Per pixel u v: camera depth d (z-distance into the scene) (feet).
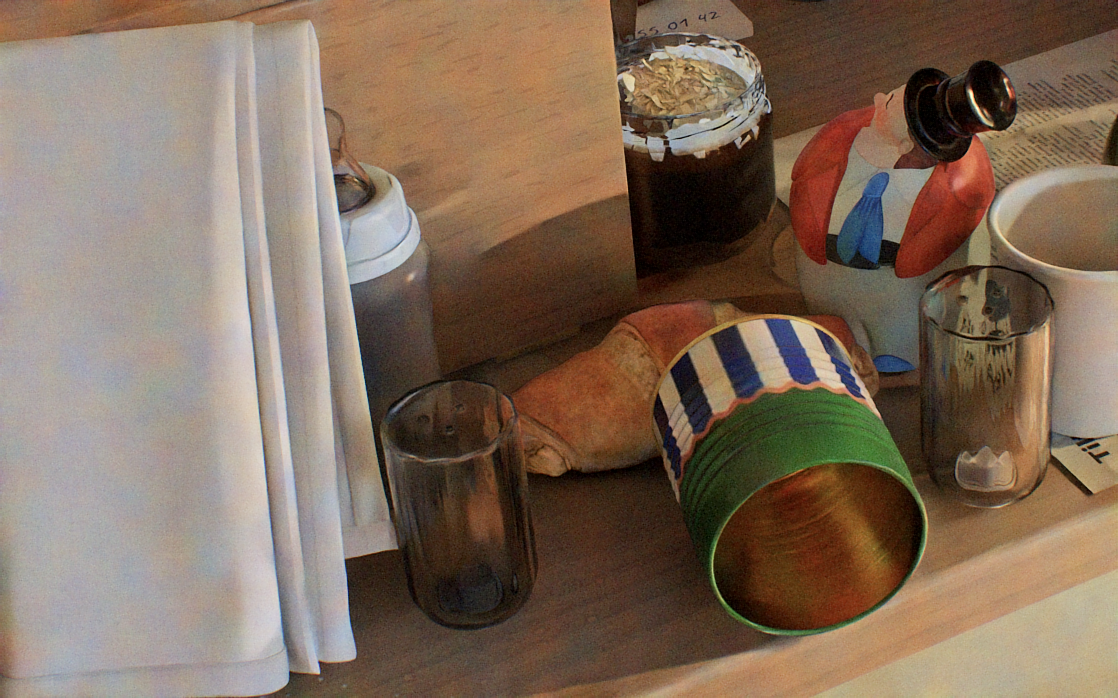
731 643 2.612
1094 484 2.797
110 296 2.480
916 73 2.856
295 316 2.527
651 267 3.289
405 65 2.802
